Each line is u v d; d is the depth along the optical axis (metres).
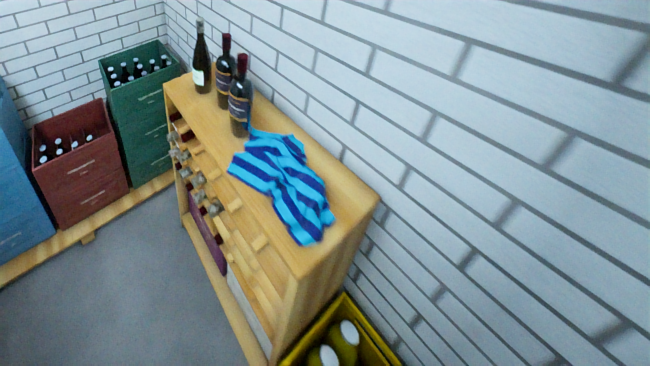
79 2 1.398
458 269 0.524
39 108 1.499
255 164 0.716
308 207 0.608
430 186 0.530
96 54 1.555
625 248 0.339
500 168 0.427
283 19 0.772
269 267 0.648
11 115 1.247
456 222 0.505
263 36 0.873
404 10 0.490
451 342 0.576
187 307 1.208
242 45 0.997
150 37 1.703
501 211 0.441
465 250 0.504
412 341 0.665
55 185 1.295
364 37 0.571
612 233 0.345
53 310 1.233
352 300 0.823
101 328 1.170
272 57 0.860
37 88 1.451
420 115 0.512
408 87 0.518
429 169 0.524
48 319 1.208
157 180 1.653
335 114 0.694
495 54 0.398
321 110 0.733
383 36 0.535
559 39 0.342
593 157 0.343
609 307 0.364
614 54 0.310
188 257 1.370
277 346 0.698
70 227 1.456
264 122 0.848
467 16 0.415
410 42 0.495
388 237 0.648
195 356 1.081
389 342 0.733
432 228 0.548
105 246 1.440
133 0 1.550
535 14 0.354
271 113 0.878
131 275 1.323
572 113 0.348
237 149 0.770
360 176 0.675
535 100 0.374
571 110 0.348
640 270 0.333
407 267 0.623
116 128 1.598
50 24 1.364
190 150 0.950
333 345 0.788
